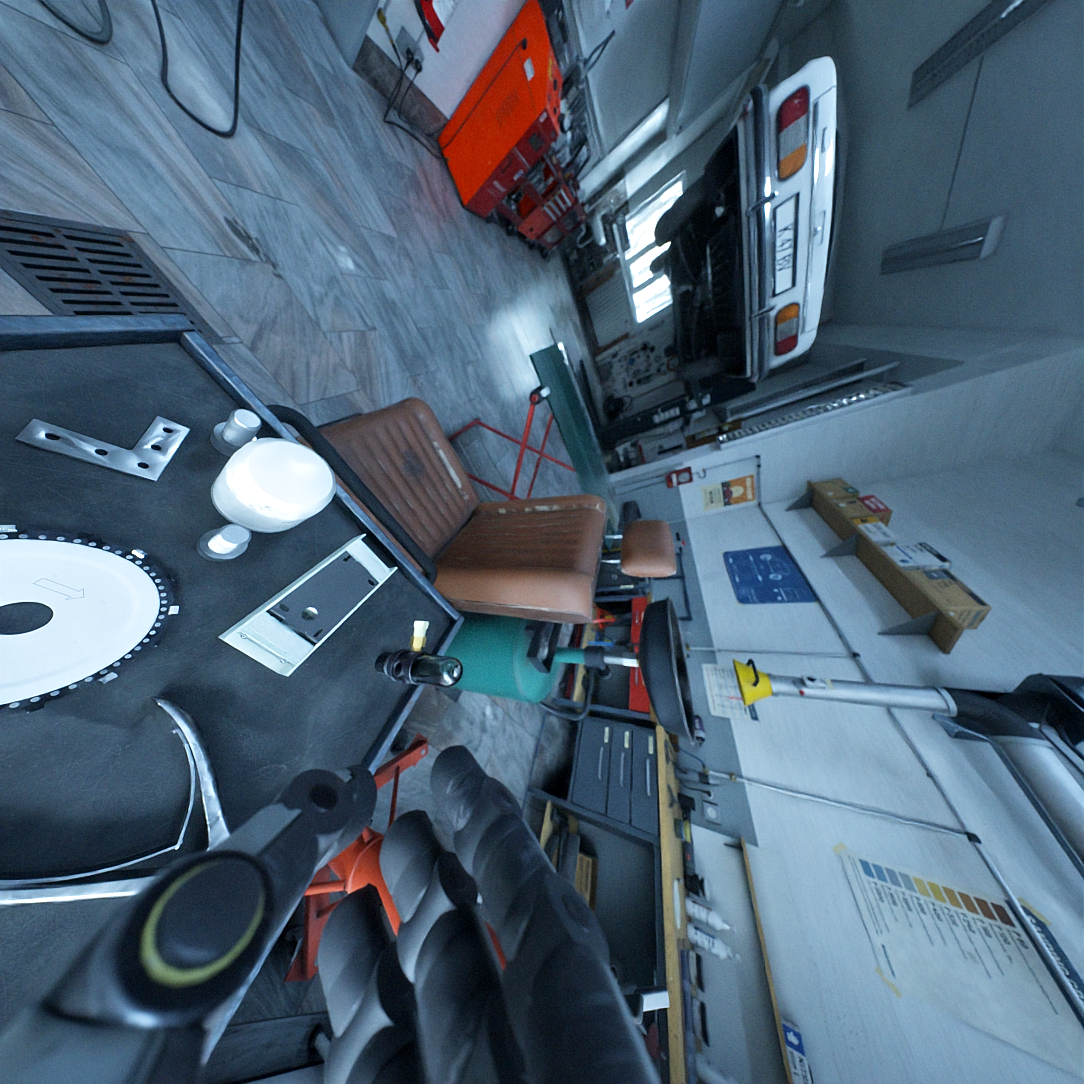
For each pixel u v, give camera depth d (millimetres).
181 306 824
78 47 742
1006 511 2243
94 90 752
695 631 2660
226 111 1011
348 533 355
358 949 94
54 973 166
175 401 248
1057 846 1187
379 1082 73
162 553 227
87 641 191
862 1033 1087
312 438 357
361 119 1576
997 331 2620
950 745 1506
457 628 463
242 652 256
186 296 836
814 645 2138
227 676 245
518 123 2022
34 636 176
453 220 2250
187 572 236
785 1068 1035
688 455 3634
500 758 1637
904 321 3569
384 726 354
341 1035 83
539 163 2516
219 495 240
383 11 1428
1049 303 2281
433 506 950
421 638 336
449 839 1265
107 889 175
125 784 196
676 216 2472
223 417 273
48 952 165
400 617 396
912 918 1205
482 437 2062
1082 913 1074
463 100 2035
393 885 100
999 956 1081
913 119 2998
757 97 1609
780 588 2597
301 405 1054
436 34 1503
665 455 4725
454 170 2279
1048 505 2144
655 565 669
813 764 1677
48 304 638
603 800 1578
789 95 1599
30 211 639
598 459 1582
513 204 2854
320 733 295
